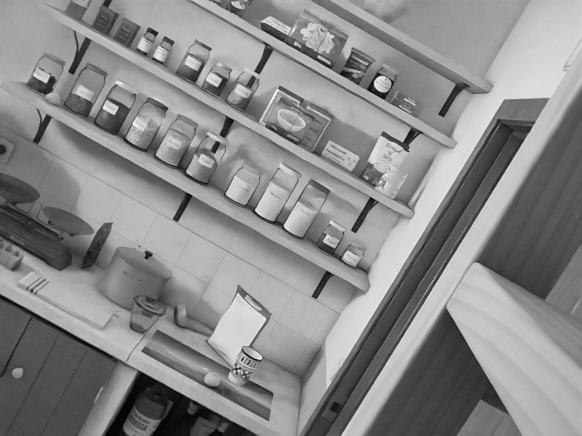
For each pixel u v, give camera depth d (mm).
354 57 2534
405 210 2509
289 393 2650
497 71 2485
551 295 695
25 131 2757
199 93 2469
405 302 2135
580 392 185
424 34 2661
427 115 2705
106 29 2582
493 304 276
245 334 2579
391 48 2672
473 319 288
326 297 2820
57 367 2305
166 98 2723
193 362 2457
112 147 2506
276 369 2802
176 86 2468
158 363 2312
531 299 300
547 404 197
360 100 2704
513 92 2101
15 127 2756
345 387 2179
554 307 322
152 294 2601
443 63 2401
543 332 227
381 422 345
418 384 341
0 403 2329
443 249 2095
